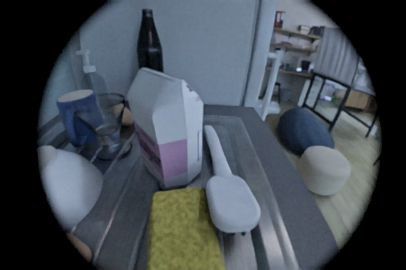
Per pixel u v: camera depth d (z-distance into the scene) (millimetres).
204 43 418
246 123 404
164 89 140
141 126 188
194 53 433
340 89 3251
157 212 152
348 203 1210
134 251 143
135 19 374
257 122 414
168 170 190
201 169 256
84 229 154
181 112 155
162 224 142
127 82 475
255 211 138
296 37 3052
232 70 462
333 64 2051
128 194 204
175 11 369
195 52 431
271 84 520
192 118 173
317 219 182
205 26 393
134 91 175
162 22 383
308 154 1312
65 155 179
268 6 361
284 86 3701
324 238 160
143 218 176
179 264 114
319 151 1309
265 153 298
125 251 143
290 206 200
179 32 400
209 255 122
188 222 146
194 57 439
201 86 489
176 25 389
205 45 421
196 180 235
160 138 160
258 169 253
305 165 1299
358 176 1513
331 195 1295
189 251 123
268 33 402
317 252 146
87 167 196
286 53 3257
